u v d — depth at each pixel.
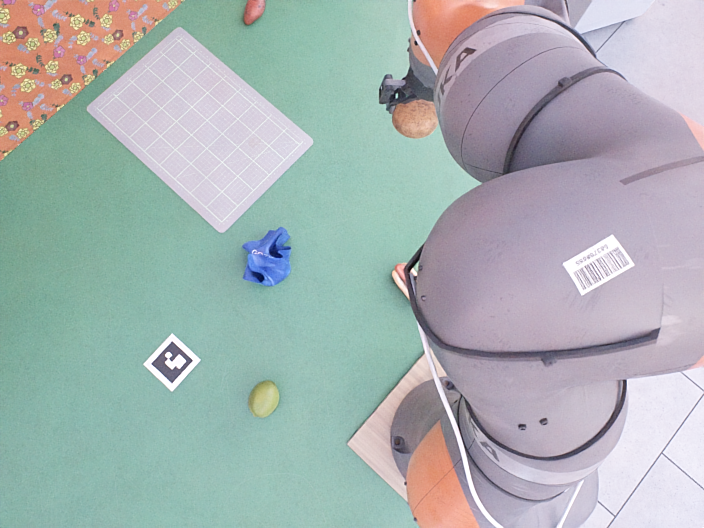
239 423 0.988
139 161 1.106
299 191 1.096
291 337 1.026
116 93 1.139
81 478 0.962
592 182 0.261
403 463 0.923
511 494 0.459
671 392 1.891
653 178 0.258
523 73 0.362
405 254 1.067
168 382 1.003
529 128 0.358
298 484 0.965
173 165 1.102
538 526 0.543
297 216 1.083
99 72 1.148
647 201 0.248
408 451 0.899
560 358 0.260
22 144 1.112
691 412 1.876
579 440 0.373
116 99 1.136
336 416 0.993
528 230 0.254
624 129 0.314
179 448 0.976
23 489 0.957
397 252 1.068
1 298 1.036
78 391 0.998
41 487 0.958
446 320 0.281
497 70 0.373
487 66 0.379
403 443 0.964
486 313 0.260
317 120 1.133
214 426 0.986
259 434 0.984
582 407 0.360
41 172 1.098
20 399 0.993
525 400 0.317
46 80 1.054
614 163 0.275
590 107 0.333
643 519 1.793
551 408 0.338
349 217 1.084
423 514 0.570
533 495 0.451
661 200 0.248
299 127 1.129
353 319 1.036
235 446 0.979
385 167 1.110
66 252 1.059
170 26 1.182
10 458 0.969
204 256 1.061
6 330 1.022
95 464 0.968
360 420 0.992
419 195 1.097
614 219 0.245
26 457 0.969
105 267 1.053
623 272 0.239
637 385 1.895
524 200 0.265
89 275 1.049
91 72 1.131
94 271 1.051
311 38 1.179
